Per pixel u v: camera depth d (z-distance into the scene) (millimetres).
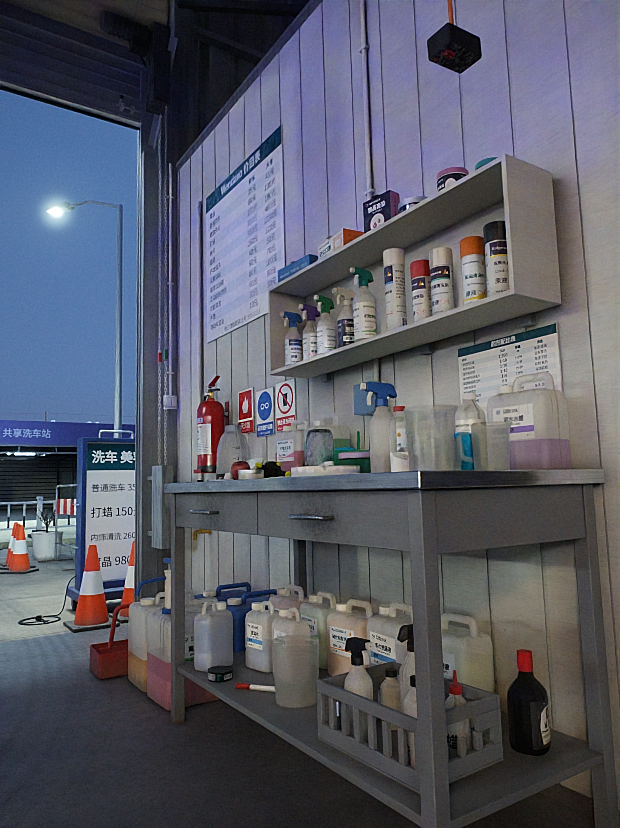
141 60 4251
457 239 1952
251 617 2191
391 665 1684
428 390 2078
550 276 1624
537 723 1429
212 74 4707
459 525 1262
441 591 1989
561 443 1533
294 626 2017
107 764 1897
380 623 1882
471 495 1291
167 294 4070
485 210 1861
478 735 1357
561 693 1616
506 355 1802
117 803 1658
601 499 1546
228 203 3465
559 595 1633
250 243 3215
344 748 1451
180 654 2248
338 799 1650
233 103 3482
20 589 5418
